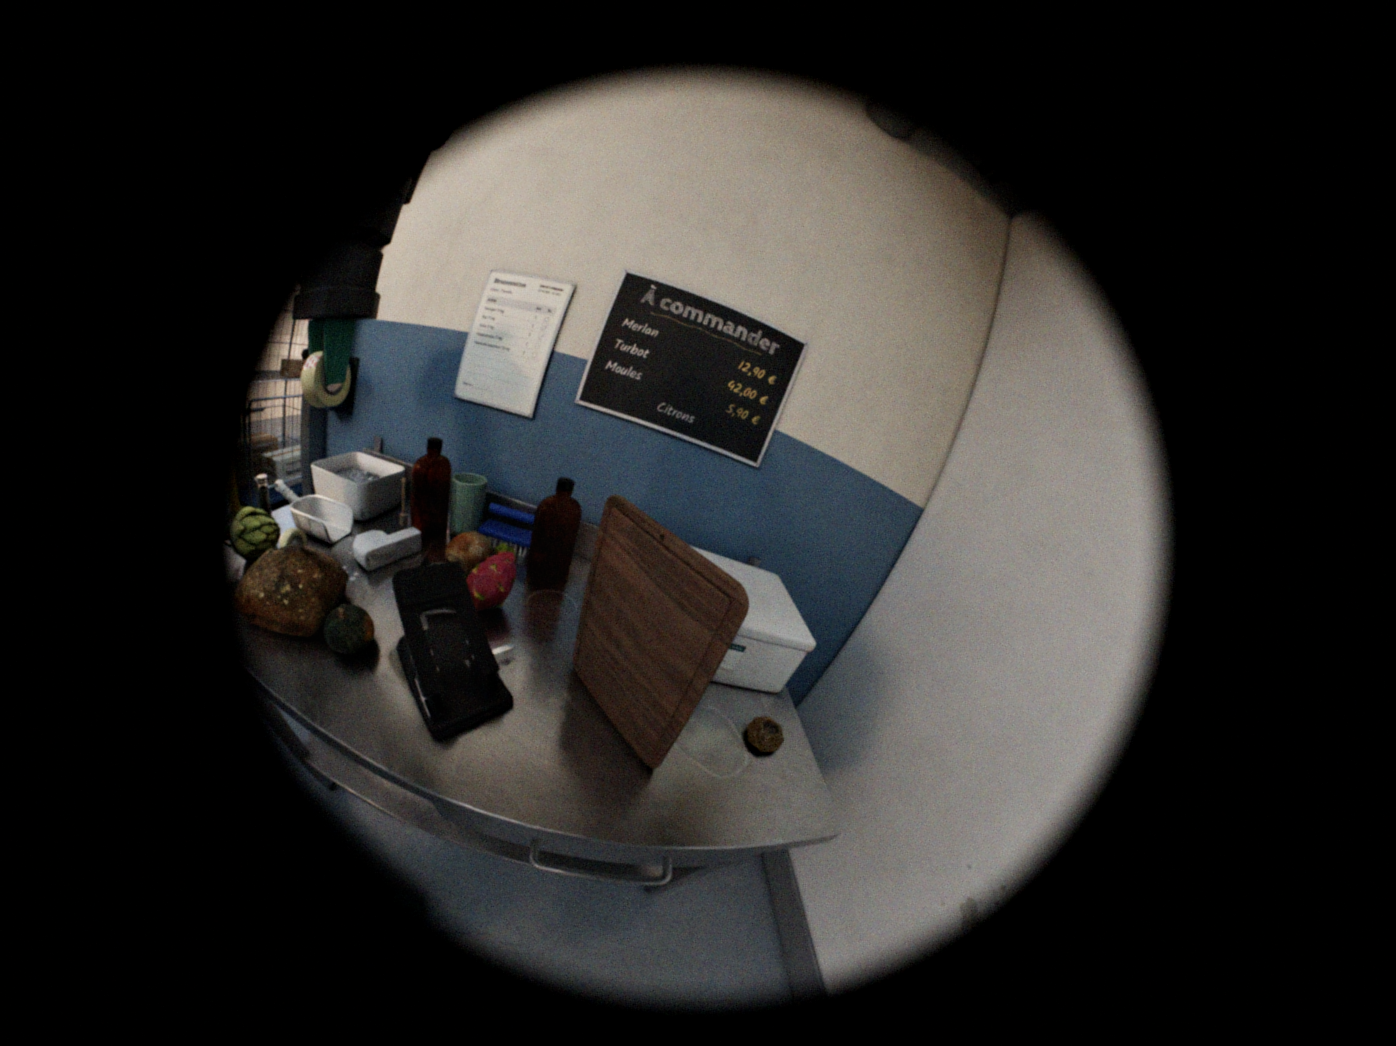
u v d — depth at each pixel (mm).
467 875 423
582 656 389
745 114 325
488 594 400
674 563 262
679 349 571
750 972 376
